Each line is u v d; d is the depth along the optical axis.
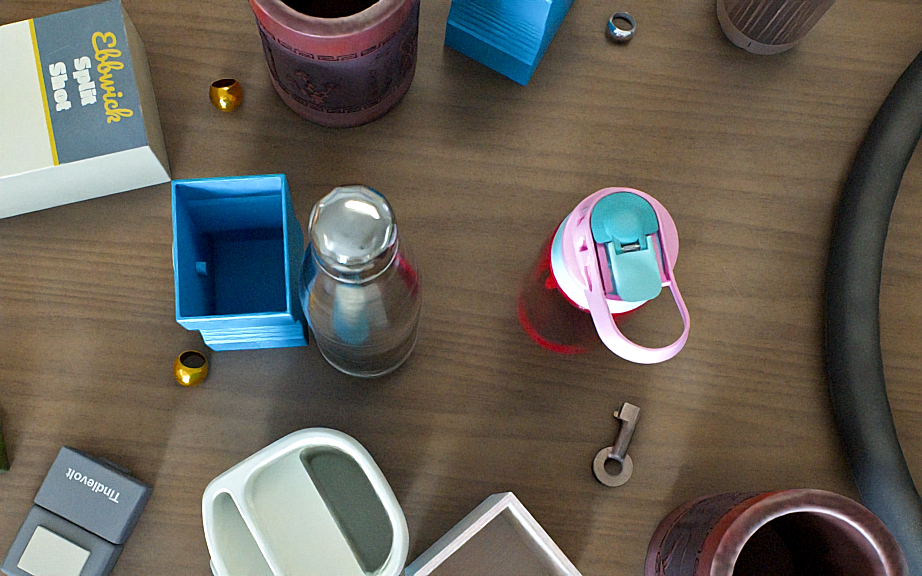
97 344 0.661
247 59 0.684
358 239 0.401
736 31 0.653
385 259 0.413
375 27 0.547
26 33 0.620
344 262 0.405
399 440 0.647
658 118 0.671
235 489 0.518
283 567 0.523
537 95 0.675
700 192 0.664
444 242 0.664
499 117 0.674
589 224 0.498
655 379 0.648
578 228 0.507
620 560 0.634
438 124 0.675
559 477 0.642
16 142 0.611
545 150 0.670
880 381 0.613
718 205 0.662
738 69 0.674
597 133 0.671
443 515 0.640
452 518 0.640
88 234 0.671
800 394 0.644
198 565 0.640
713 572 0.503
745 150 0.667
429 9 0.685
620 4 0.682
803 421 0.642
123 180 0.654
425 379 0.652
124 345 0.660
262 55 0.684
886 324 0.649
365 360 0.558
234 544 0.539
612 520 0.637
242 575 0.537
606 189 0.513
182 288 0.554
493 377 0.651
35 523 0.620
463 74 0.679
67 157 0.609
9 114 0.614
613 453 0.634
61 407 0.656
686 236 0.660
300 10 0.678
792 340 0.649
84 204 0.674
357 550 0.603
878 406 0.609
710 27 0.679
